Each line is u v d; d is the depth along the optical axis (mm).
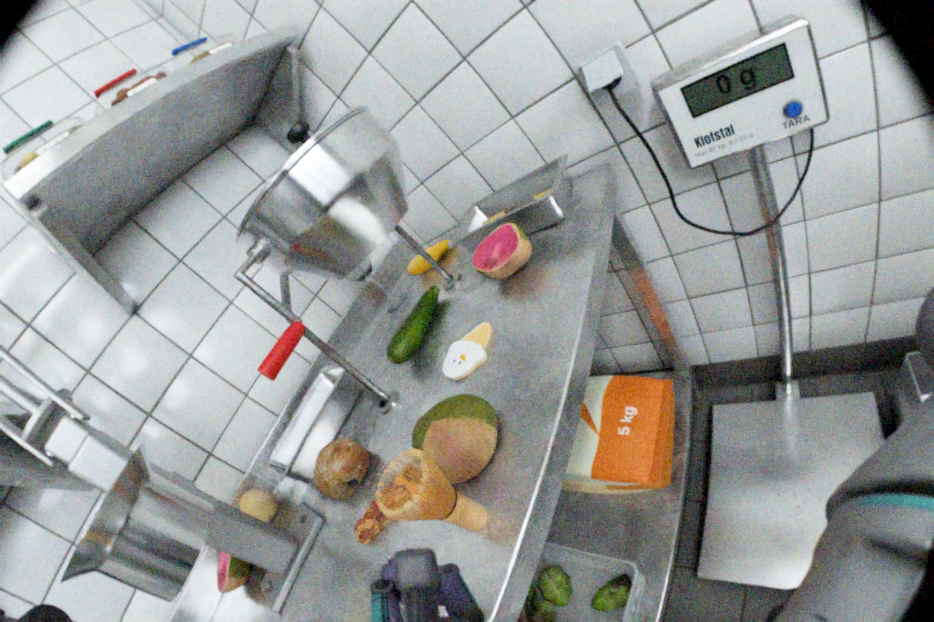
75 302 474
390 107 682
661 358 1007
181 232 632
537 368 386
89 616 385
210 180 682
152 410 559
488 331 492
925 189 307
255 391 711
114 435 499
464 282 677
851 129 329
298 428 696
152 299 582
